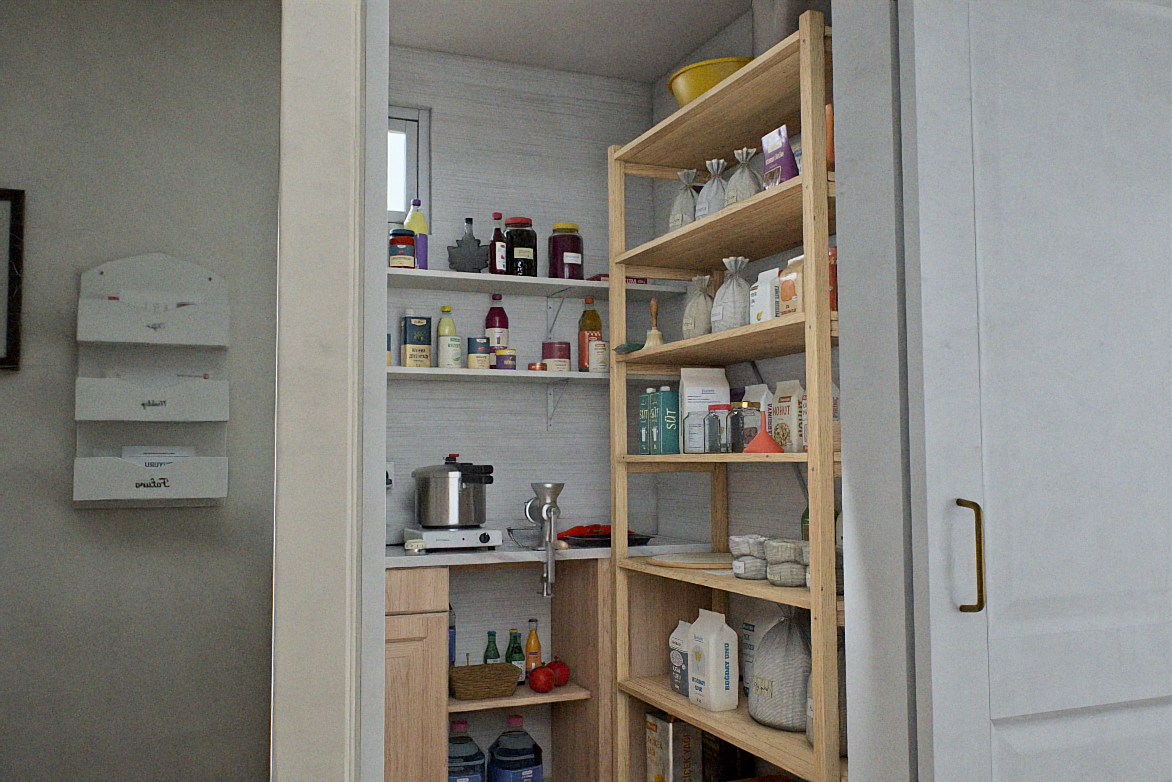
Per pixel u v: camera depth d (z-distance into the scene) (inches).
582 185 149.06
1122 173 69.02
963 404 62.46
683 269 131.65
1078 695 64.58
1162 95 70.99
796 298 98.55
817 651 87.13
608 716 127.57
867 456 66.08
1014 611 63.30
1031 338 64.99
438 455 138.42
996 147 64.93
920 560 61.34
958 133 63.63
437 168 140.84
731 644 110.46
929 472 61.15
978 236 64.09
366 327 51.02
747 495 127.54
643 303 151.68
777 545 97.51
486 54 143.08
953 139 63.45
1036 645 63.52
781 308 100.91
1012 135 65.43
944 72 63.50
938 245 62.47
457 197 141.68
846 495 68.00
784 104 108.65
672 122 114.25
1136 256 69.05
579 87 149.84
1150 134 70.29
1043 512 64.49
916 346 62.02
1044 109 66.64
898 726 62.85
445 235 140.69
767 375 123.90
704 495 137.48
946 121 63.32
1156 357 69.19
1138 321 68.74
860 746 66.16
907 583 62.74
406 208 140.32
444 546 122.63
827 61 96.94
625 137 152.23
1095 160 68.13
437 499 125.04
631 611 129.64
